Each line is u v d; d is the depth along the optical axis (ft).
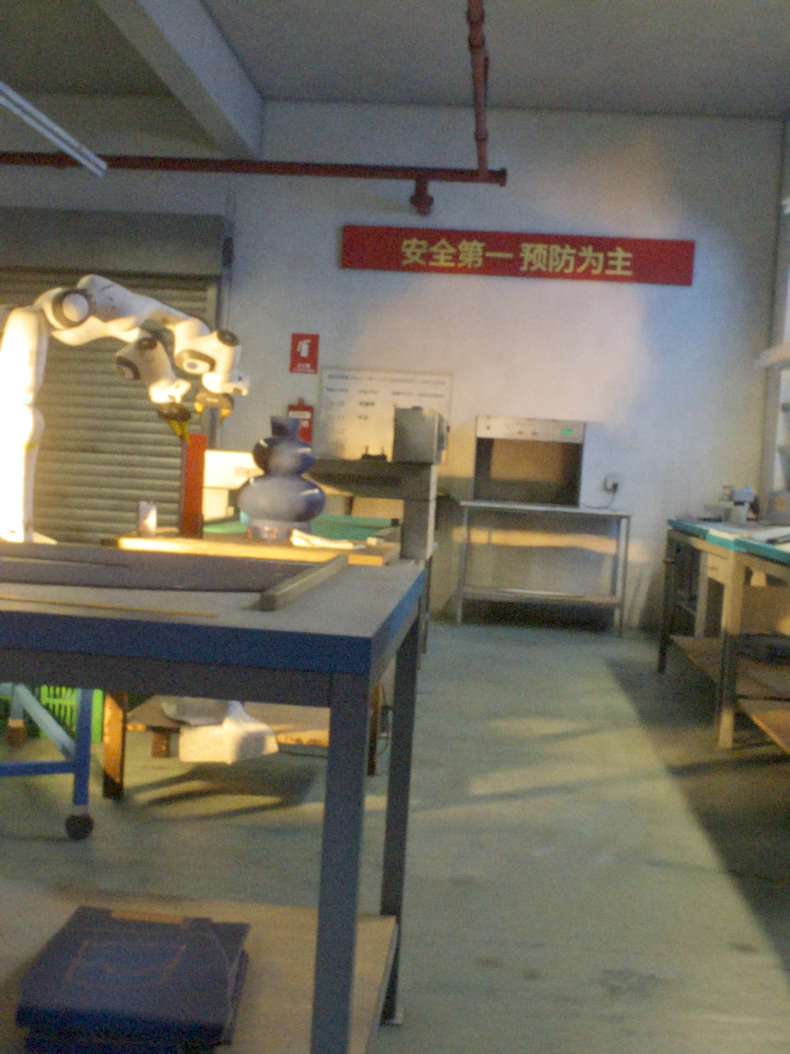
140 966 5.533
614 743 14.783
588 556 26.751
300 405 26.994
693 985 7.737
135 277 27.237
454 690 17.708
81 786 9.824
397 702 6.891
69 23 22.827
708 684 19.617
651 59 22.881
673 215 26.263
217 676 4.104
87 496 27.419
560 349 26.600
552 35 21.964
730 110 25.674
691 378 26.387
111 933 5.892
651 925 8.754
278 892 8.970
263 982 5.916
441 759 13.429
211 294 26.838
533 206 26.511
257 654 4.072
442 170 25.276
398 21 21.747
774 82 23.711
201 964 5.613
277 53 23.865
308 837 10.337
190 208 27.159
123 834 10.099
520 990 7.512
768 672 16.904
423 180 25.317
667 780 13.090
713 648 19.212
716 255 26.223
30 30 23.333
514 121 26.463
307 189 26.916
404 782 6.909
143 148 27.189
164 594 4.887
